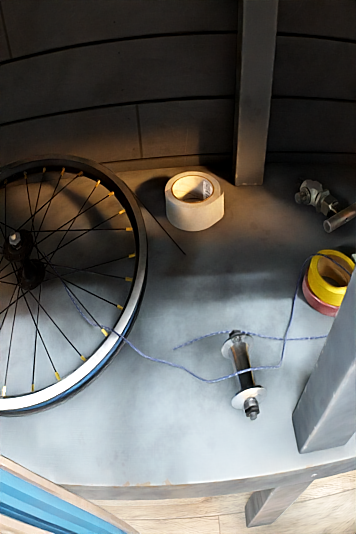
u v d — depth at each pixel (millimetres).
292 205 645
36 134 686
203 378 420
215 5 546
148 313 491
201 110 678
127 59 605
